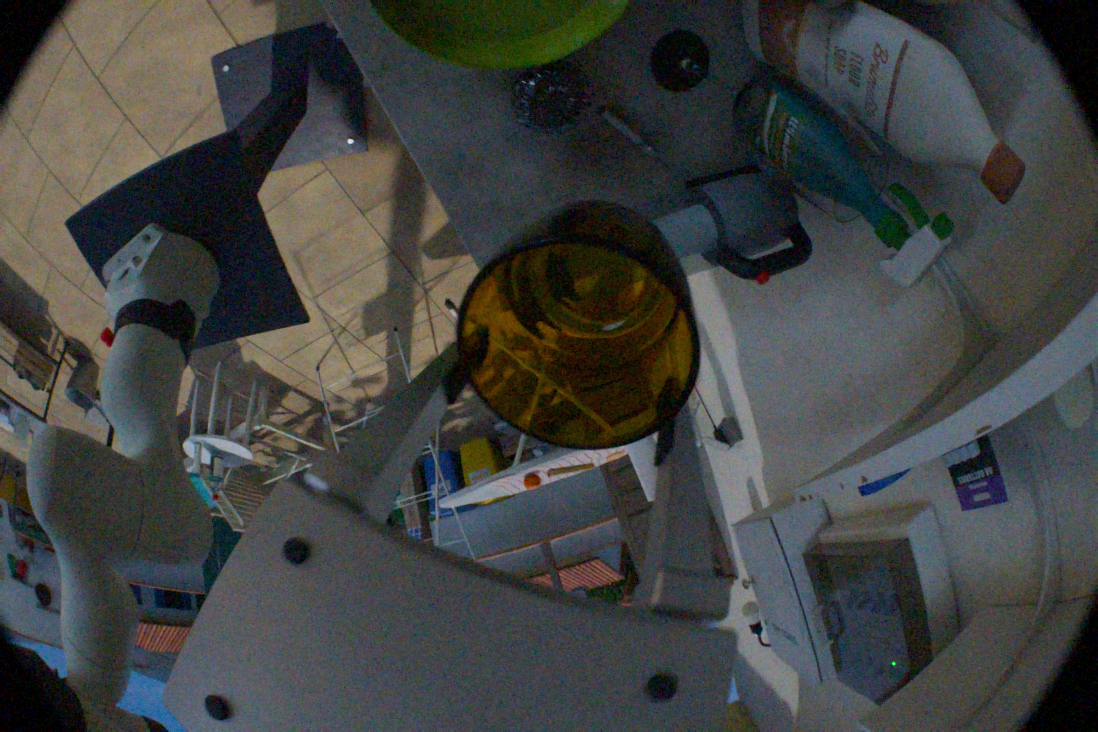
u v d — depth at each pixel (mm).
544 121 271
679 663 54
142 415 223
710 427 1333
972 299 187
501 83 255
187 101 517
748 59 258
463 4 180
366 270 1372
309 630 51
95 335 870
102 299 787
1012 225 106
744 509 1187
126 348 217
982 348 174
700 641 57
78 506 107
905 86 108
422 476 3335
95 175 439
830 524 588
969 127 80
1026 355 55
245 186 304
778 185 349
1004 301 143
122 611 131
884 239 218
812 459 637
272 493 70
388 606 58
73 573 86
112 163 468
